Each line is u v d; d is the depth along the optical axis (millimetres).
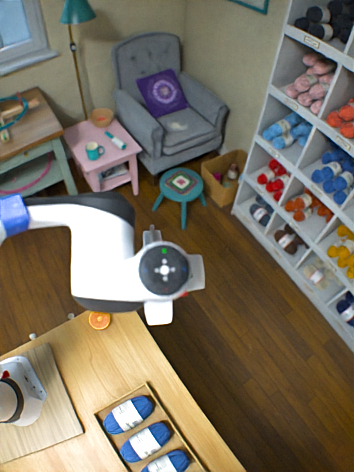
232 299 1813
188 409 791
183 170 2047
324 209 1641
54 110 2053
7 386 634
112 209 412
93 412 746
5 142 1458
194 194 1927
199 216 2165
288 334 1689
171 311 559
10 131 1515
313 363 1584
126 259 415
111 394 805
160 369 858
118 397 801
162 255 374
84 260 395
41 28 1593
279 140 1486
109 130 1969
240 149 2260
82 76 1976
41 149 1565
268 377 1541
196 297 1813
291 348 1639
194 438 742
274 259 1986
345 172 1282
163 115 2149
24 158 1536
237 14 1605
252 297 1824
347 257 1450
